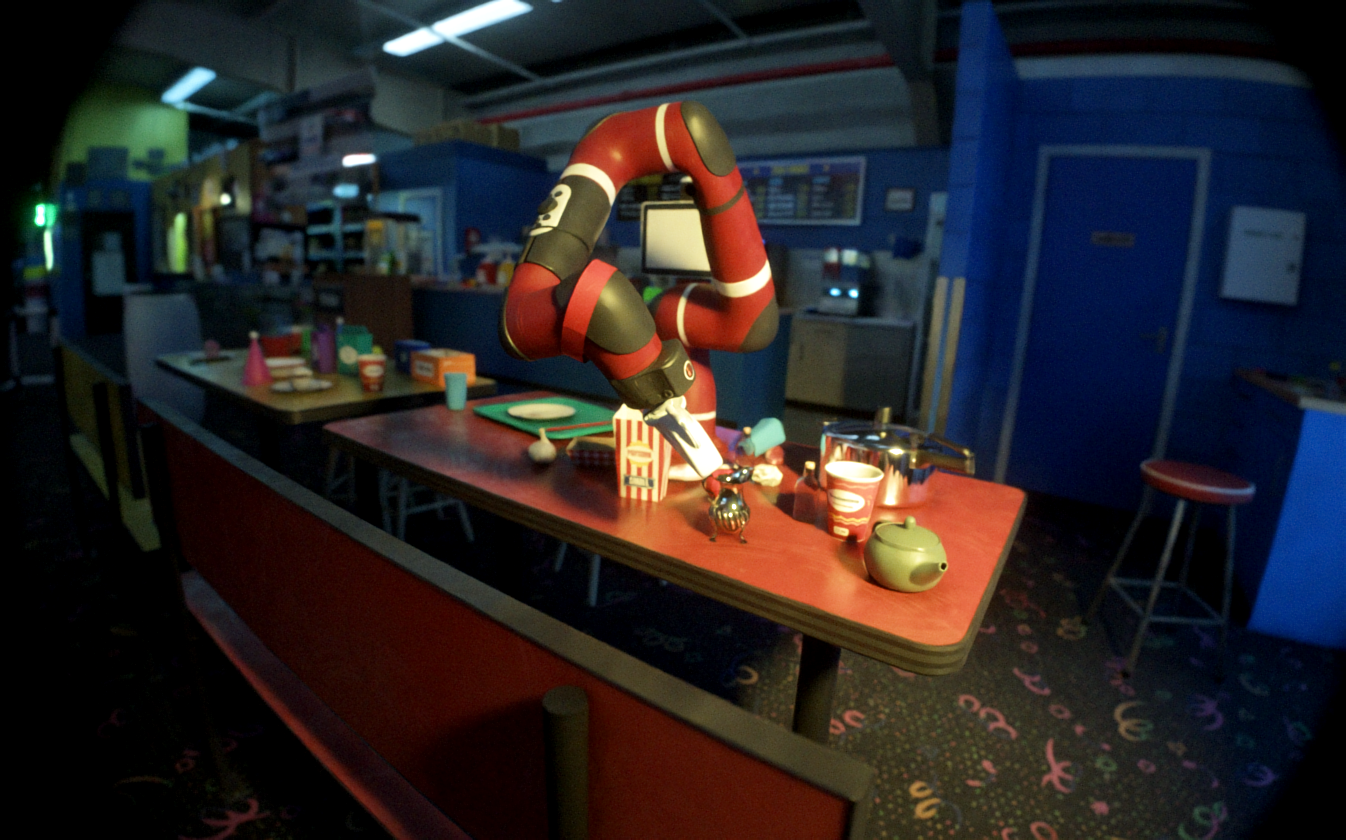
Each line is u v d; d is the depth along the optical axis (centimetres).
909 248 547.3
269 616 79.8
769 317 117.6
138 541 135.9
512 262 480.5
